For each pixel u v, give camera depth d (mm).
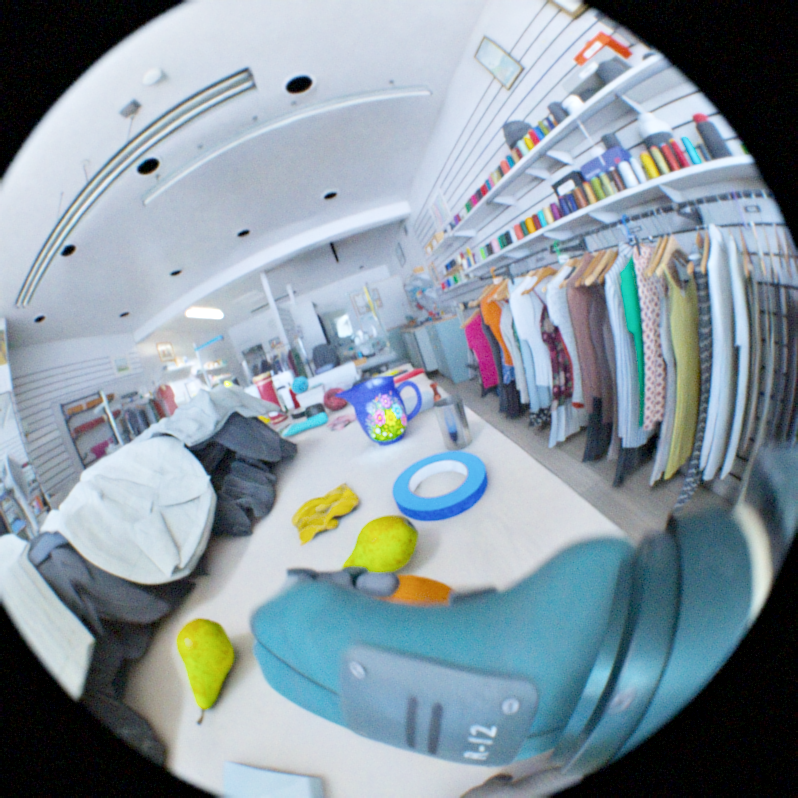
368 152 1967
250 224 2552
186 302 3493
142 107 380
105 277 1642
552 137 645
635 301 565
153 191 1046
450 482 343
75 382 2017
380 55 727
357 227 3516
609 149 473
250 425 505
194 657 103
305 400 1150
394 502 344
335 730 74
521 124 798
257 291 5280
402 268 5722
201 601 218
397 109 1374
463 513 277
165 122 468
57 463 1425
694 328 452
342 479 453
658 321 541
